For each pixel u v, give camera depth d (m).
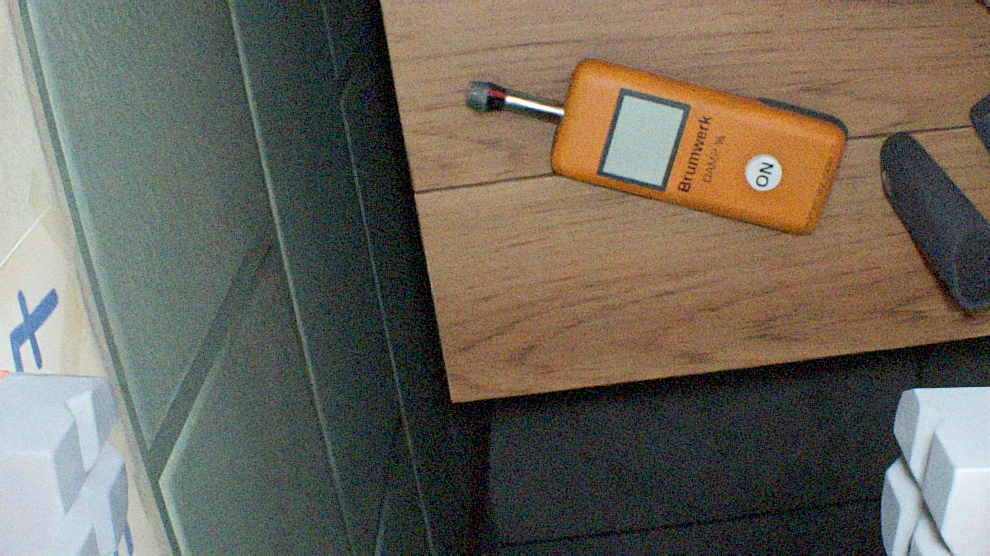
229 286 0.513
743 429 1.675
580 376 0.678
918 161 0.577
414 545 0.876
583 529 1.746
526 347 0.672
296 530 0.569
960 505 0.102
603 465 1.702
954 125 0.615
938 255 0.532
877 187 0.630
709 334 0.666
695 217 0.639
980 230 0.504
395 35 0.605
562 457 1.699
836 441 1.679
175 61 0.473
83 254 0.369
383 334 0.861
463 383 0.682
